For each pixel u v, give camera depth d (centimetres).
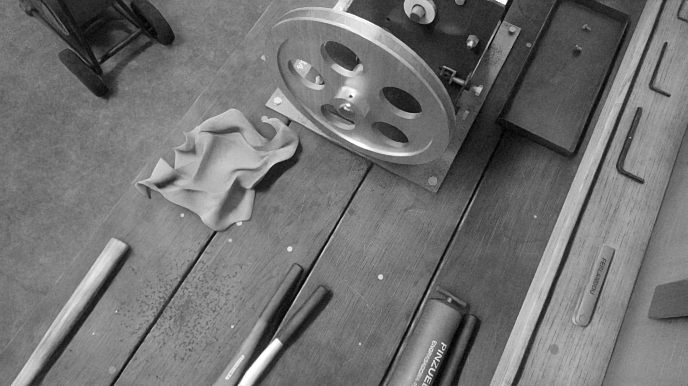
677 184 53.2
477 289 76.0
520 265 77.5
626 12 96.4
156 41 195.8
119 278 75.2
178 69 191.4
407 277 76.4
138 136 180.5
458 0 51.1
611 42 93.5
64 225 167.7
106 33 196.6
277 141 80.7
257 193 80.8
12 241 165.2
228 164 80.2
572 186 56.0
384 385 70.8
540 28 94.4
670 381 38.5
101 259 73.6
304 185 81.5
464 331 71.1
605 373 47.9
